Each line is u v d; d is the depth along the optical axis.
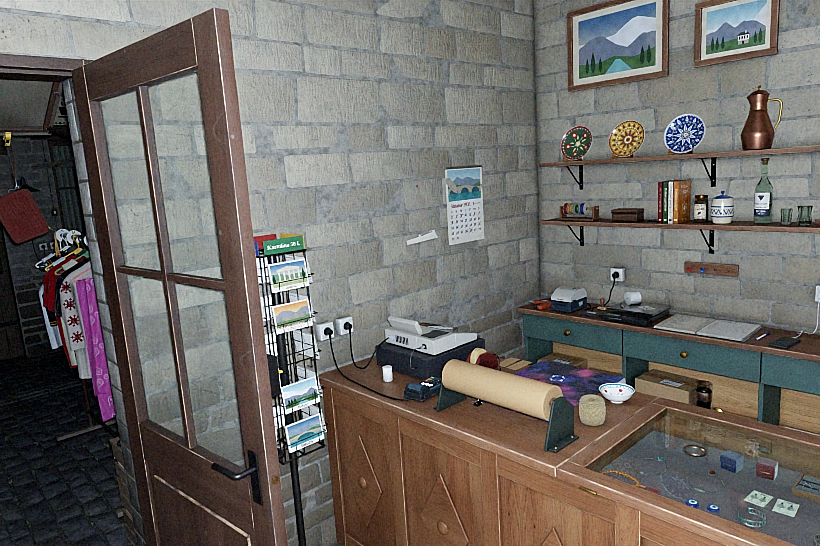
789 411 2.822
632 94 3.135
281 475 2.559
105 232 1.920
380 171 2.791
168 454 1.895
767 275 2.799
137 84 1.599
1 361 6.330
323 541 2.751
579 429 1.857
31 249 6.321
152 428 1.963
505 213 3.473
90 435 4.274
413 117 2.909
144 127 1.627
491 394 1.873
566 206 3.408
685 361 2.864
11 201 2.764
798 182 2.643
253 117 2.326
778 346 2.548
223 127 1.358
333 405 2.489
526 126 3.538
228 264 1.448
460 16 3.072
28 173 6.244
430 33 2.936
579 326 3.278
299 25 2.430
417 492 2.173
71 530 3.091
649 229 3.189
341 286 2.692
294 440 2.136
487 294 3.424
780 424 2.856
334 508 2.622
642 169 3.163
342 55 2.590
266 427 1.486
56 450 4.061
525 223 3.615
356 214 2.719
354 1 2.608
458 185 3.172
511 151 3.460
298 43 2.437
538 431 1.862
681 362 2.880
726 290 2.947
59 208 6.565
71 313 3.217
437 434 2.013
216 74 1.340
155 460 1.976
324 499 2.731
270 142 2.388
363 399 2.281
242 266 1.408
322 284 2.619
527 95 3.519
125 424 2.402
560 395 1.791
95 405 4.872
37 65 1.824
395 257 2.904
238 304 1.450
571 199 3.516
